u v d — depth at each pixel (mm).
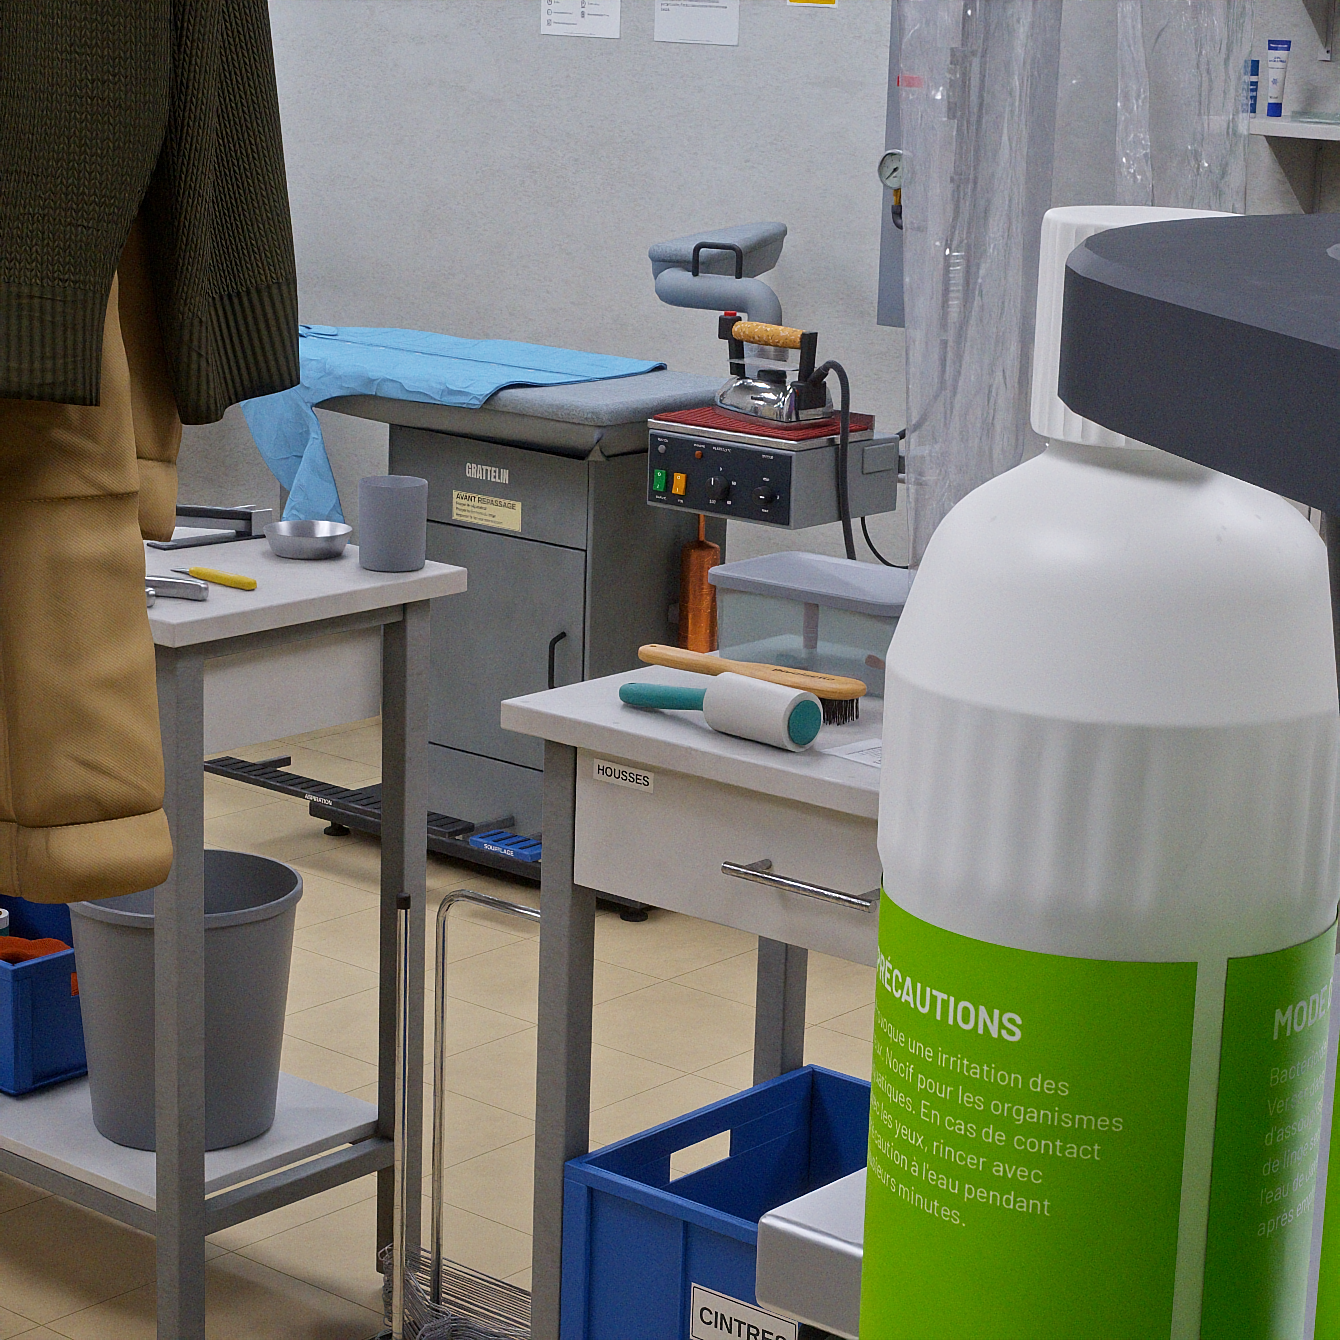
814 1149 3436
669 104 6219
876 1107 515
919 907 496
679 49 6181
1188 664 469
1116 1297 490
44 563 1693
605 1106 4516
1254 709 472
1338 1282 462
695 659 3085
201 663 3435
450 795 5598
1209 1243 491
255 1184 3675
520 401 5097
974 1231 495
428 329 6736
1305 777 479
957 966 489
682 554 5415
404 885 3745
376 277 6812
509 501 5395
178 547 3745
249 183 1729
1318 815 484
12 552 1702
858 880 2849
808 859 2883
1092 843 474
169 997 3502
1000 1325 496
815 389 4915
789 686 3016
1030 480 490
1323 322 194
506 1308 3844
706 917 2974
